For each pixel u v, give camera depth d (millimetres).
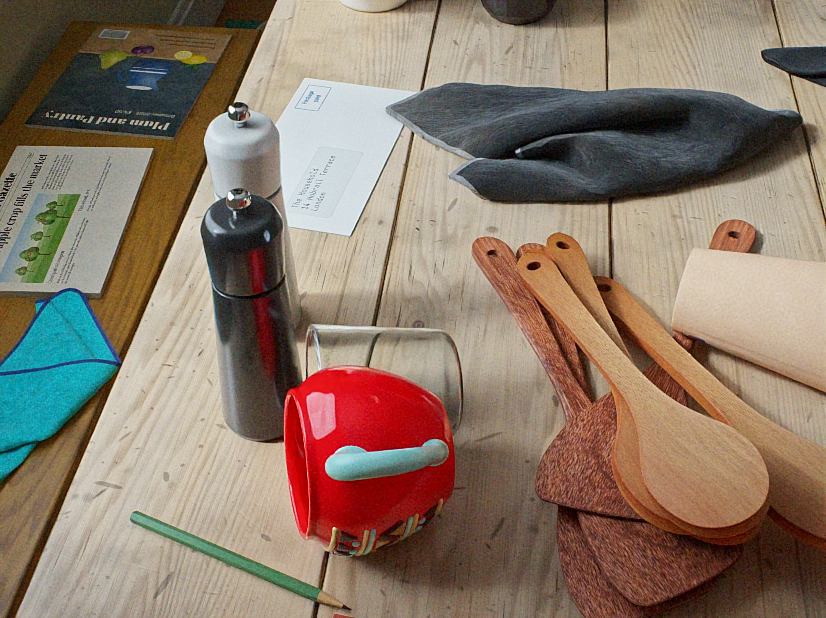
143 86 1669
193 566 694
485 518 718
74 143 1571
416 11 1206
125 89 1663
